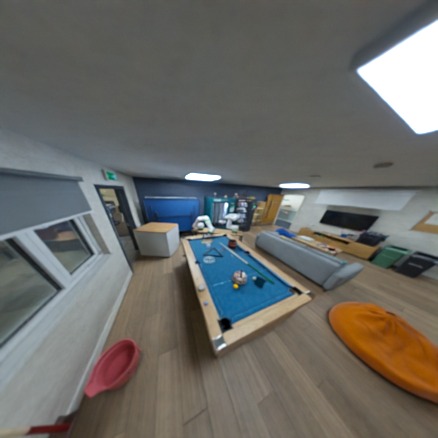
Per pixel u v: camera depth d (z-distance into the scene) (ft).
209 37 0.719
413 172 4.015
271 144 2.239
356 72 0.804
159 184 10.723
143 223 11.468
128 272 6.467
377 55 0.703
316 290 6.282
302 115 1.387
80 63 0.905
